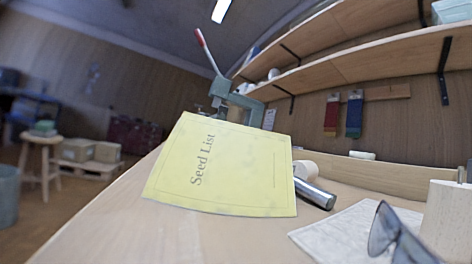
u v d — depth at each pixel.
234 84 2.385
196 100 2.867
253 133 0.232
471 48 0.180
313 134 0.748
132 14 1.211
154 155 0.251
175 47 2.354
